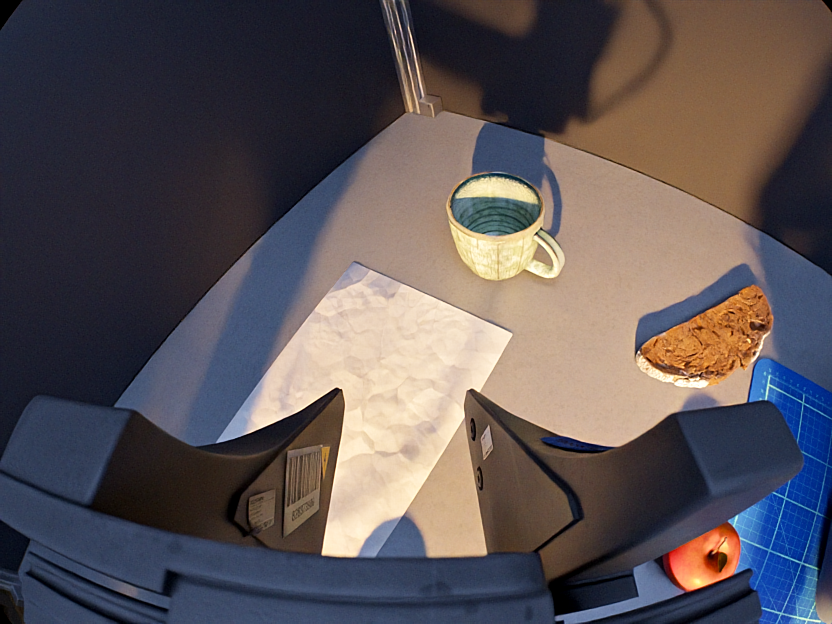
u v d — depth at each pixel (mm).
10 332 244
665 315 330
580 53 356
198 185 375
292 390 359
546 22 348
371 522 284
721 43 237
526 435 87
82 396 346
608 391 306
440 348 355
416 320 375
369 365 359
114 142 271
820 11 117
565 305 356
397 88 543
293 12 342
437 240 425
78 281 299
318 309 402
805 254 322
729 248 352
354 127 520
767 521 211
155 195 337
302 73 403
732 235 360
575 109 424
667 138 368
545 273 342
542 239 310
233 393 370
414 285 398
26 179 209
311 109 445
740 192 345
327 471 116
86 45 195
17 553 274
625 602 216
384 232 445
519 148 488
